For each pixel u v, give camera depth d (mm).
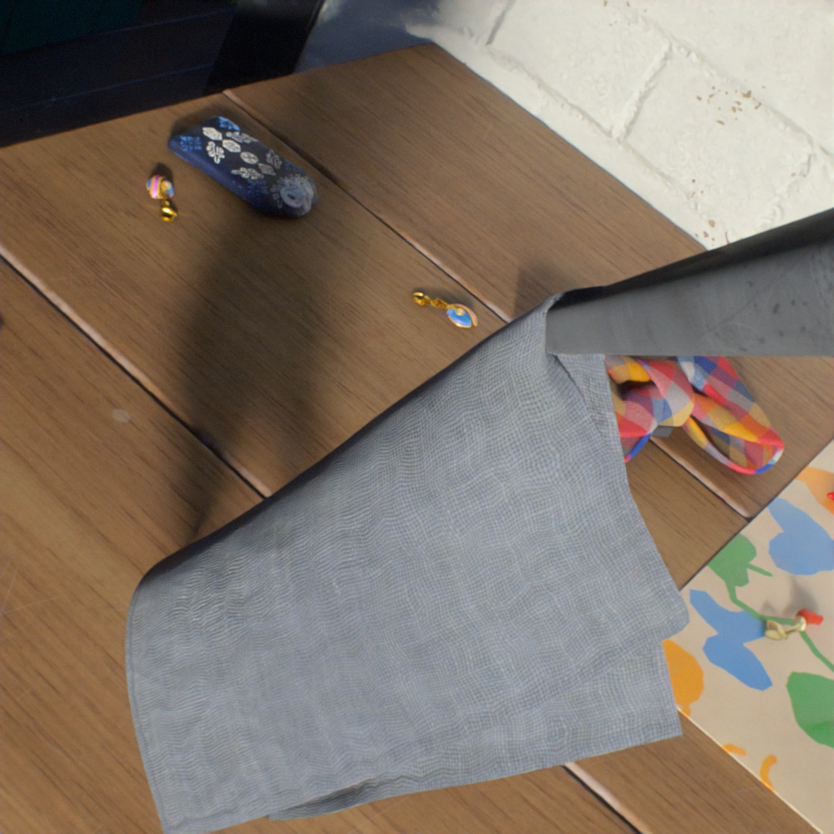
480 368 337
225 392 643
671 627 345
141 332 649
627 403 719
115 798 474
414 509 350
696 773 591
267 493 610
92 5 2593
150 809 476
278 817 454
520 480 337
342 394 676
